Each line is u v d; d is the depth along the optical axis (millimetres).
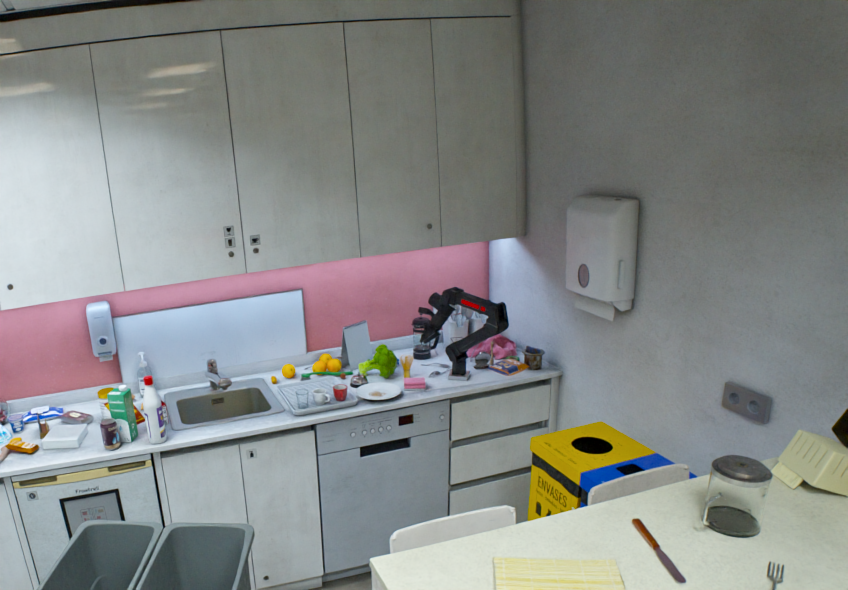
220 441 2628
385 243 2745
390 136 2615
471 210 2769
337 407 2651
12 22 2255
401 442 2764
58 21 2283
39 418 2860
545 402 2800
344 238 2707
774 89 1575
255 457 2619
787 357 1666
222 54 2411
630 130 2109
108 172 2468
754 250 1717
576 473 2061
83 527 2015
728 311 1839
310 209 2647
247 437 2644
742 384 1826
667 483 1698
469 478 2841
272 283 3051
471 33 2543
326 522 2768
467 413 2739
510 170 2747
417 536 1614
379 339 3229
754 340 1763
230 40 2401
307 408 2667
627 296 2231
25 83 2319
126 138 2443
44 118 2369
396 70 2539
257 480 2651
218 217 2593
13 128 2359
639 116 2055
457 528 1636
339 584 2922
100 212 2507
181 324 3015
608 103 2186
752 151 1669
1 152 2376
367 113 2571
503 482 2884
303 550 2792
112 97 2390
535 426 2887
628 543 1253
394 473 2757
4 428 2716
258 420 2640
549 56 2447
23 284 2534
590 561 1207
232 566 1981
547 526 1354
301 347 3151
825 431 1587
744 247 1748
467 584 1218
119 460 2508
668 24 1858
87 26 2306
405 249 2768
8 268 2505
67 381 3015
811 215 1539
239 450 2614
